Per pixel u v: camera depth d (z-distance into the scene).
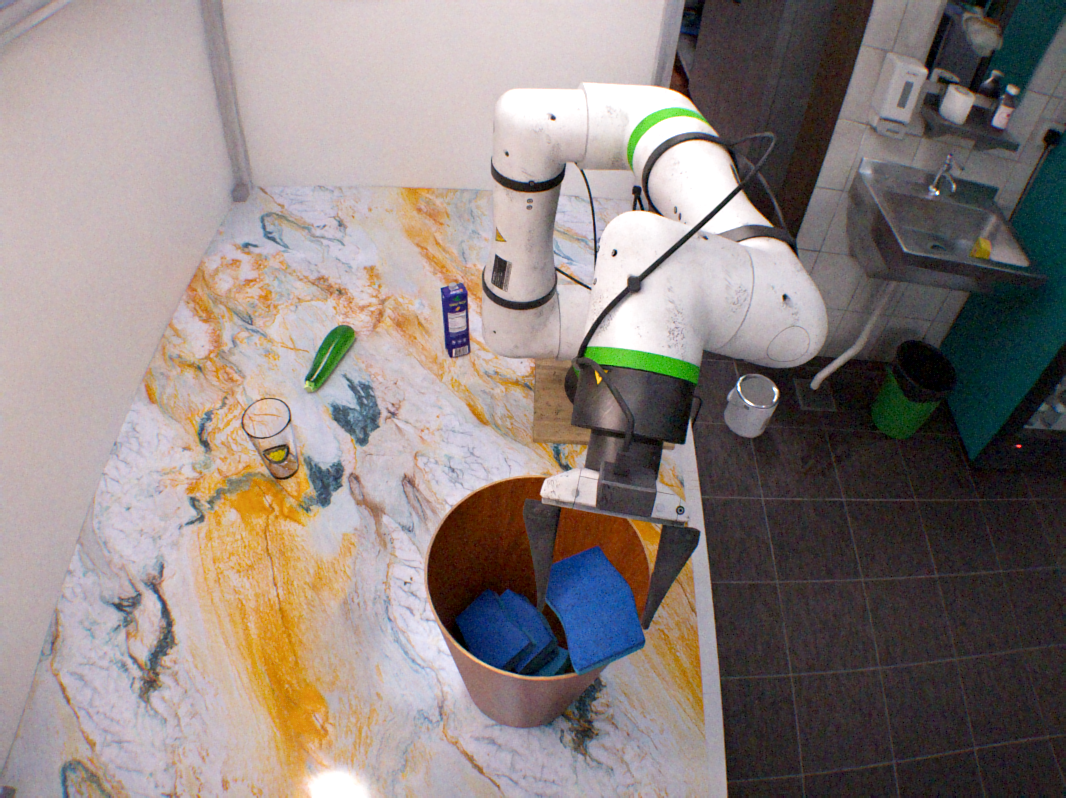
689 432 1.385
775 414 2.426
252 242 1.693
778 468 2.278
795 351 0.618
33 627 0.972
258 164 1.800
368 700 1.016
